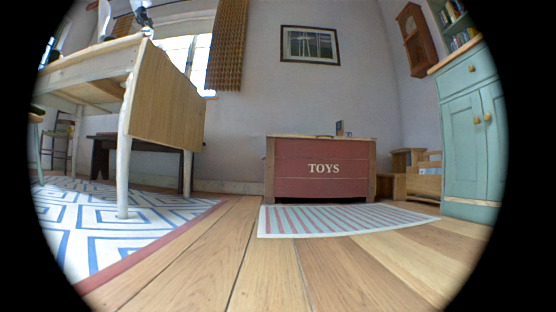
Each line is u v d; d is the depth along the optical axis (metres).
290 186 1.374
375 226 0.747
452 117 0.752
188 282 0.337
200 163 1.858
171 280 0.331
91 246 0.357
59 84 0.720
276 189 1.374
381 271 0.378
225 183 1.817
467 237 0.429
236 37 1.890
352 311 0.252
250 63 1.960
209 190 1.812
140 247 0.445
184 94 1.091
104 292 0.219
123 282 0.273
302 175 1.381
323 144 1.401
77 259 0.273
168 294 0.280
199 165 1.856
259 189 1.804
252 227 0.797
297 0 2.051
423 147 1.485
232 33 1.880
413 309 0.212
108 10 0.913
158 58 0.768
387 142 1.840
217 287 0.336
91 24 2.015
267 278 0.390
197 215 0.897
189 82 1.146
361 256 0.482
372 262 0.435
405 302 0.239
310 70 1.938
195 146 1.315
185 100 1.112
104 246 0.384
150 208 0.903
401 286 0.295
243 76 1.945
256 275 0.402
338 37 1.981
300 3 2.044
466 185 0.631
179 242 0.551
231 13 1.917
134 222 0.642
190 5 2.084
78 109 1.419
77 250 0.309
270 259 0.494
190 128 1.215
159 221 0.715
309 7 2.035
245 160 1.853
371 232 0.686
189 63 2.184
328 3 2.041
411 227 0.678
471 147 0.621
